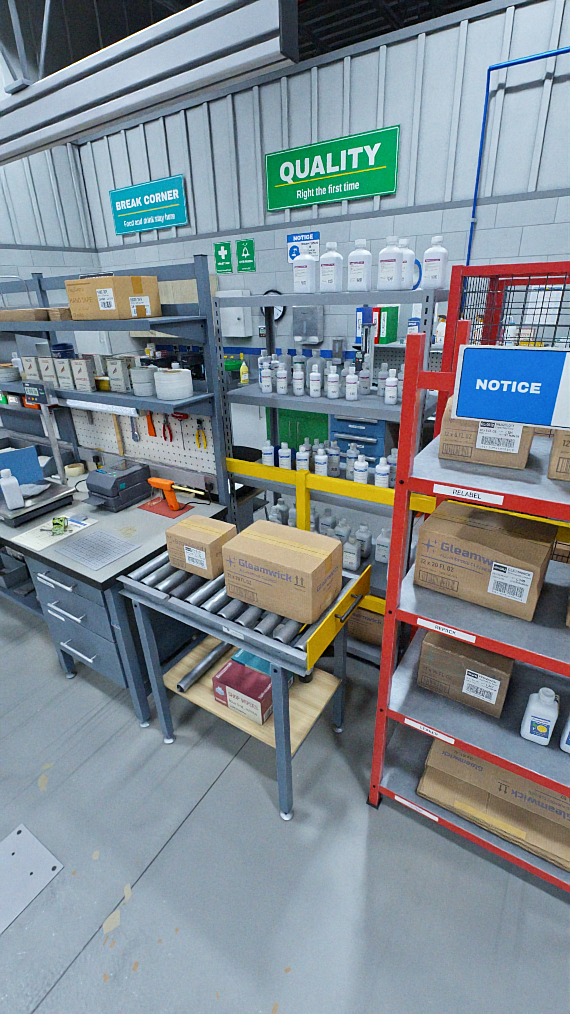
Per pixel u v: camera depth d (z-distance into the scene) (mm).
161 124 4568
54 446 2309
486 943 1364
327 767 1912
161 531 2031
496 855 1583
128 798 1819
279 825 1706
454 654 1451
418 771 1736
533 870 1436
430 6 6718
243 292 4677
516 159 3212
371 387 2221
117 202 5248
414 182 3588
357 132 3685
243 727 1709
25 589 2784
